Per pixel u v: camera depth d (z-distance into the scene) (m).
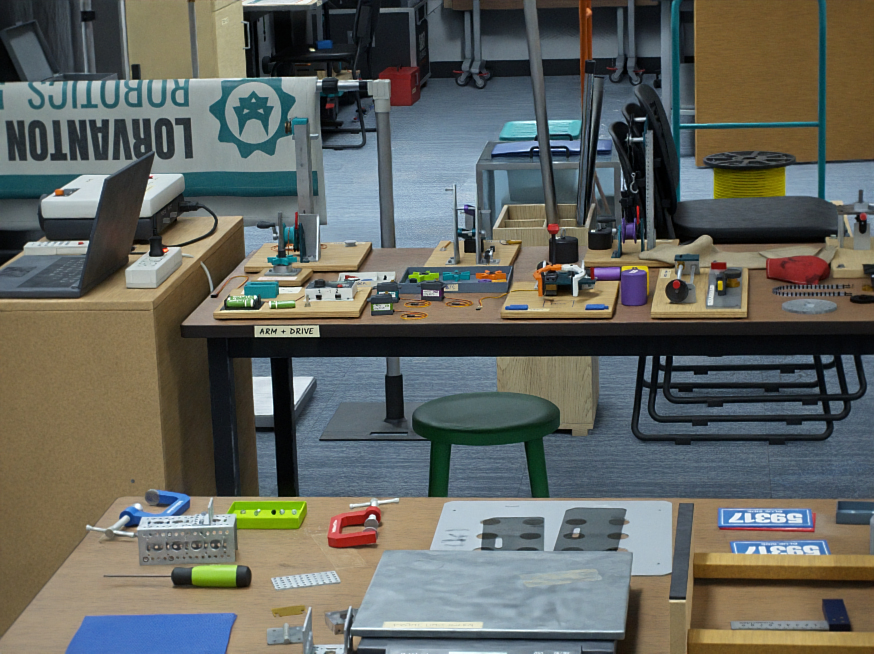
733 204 5.998
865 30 9.713
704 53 9.699
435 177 9.863
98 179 4.710
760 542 2.802
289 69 11.133
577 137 7.807
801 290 4.169
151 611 2.648
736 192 7.347
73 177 5.994
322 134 11.213
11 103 5.966
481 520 2.927
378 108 5.860
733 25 9.677
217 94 5.894
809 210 5.855
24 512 4.135
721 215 5.862
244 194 5.946
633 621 2.562
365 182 9.802
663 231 5.910
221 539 2.801
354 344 4.093
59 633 2.590
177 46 9.567
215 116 5.908
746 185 7.328
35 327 4.045
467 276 4.343
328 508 3.004
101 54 9.478
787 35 9.700
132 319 4.019
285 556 2.821
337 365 6.703
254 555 2.829
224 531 2.798
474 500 3.015
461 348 4.071
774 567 2.648
